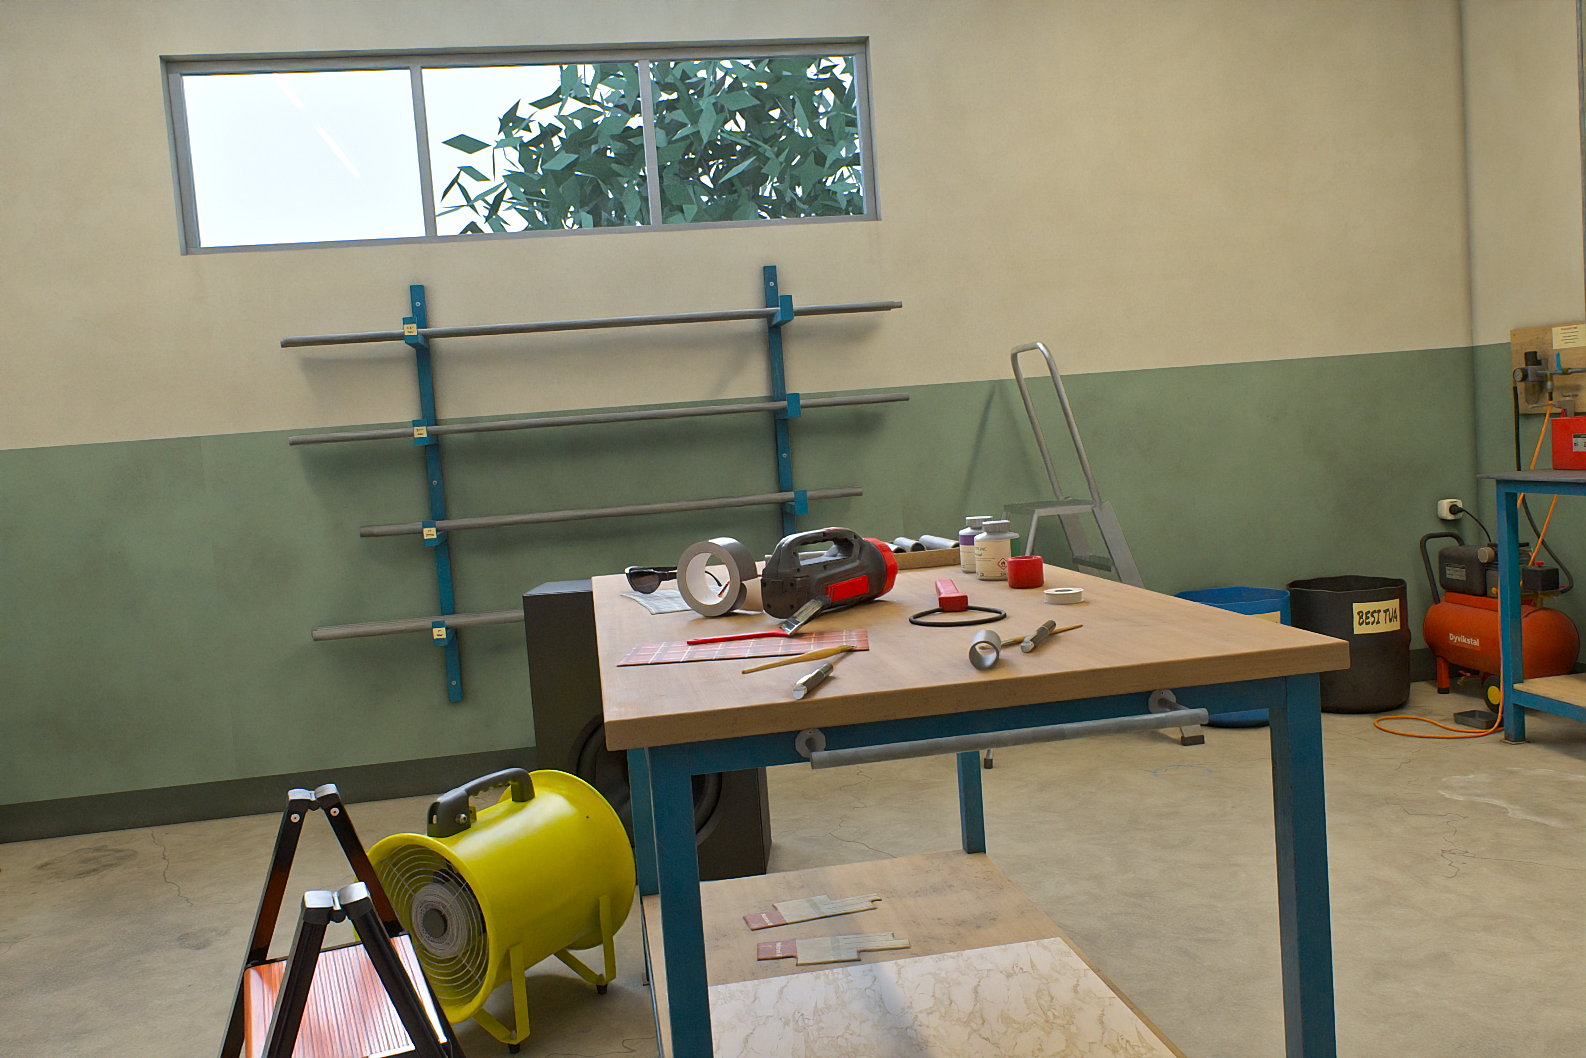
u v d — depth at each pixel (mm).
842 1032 1962
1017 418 4475
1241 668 1361
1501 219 4537
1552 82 4253
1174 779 3779
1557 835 3089
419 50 4109
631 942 2857
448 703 4223
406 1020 1269
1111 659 1375
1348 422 4676
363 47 4059
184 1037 2544
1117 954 2605
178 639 4076
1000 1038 1906
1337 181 4613
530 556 4236
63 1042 2563
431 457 4138
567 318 4210
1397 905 2745
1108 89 4456
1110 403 4526
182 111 4050
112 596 4037
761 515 4351
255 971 1584
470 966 2554
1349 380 4667
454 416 4171
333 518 4130
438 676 4212
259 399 4072
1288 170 4580
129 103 3960
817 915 2439
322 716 4161
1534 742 3882
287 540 4111
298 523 4113
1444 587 4537
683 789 1304
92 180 3956
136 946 3058
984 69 4382
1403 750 3901
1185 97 4503
